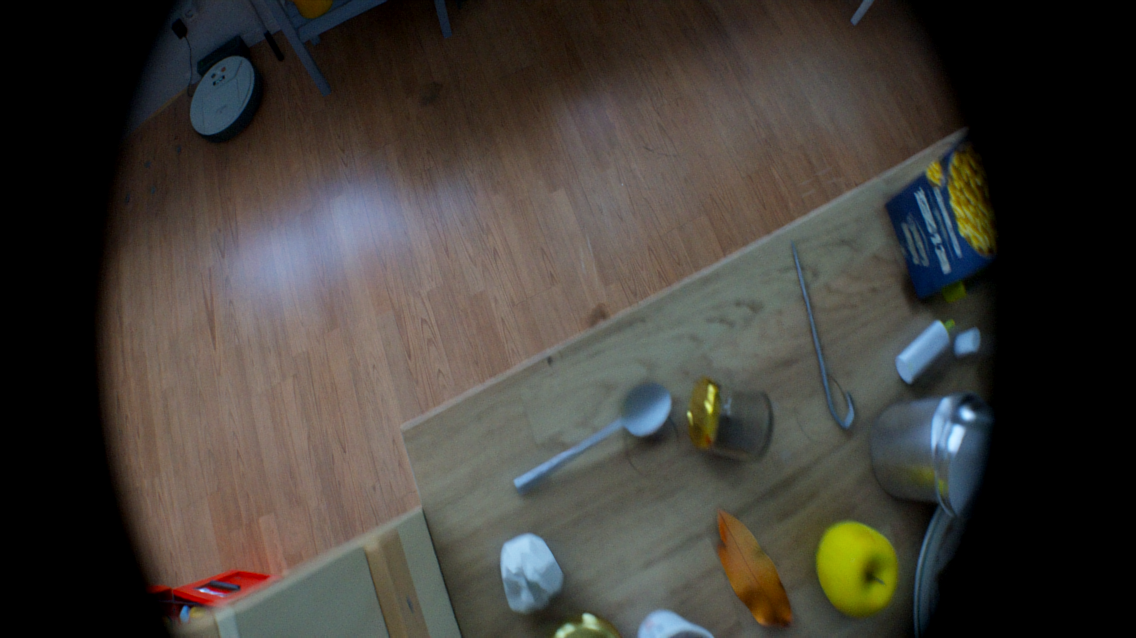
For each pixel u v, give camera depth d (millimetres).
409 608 238
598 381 404
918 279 412
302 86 1562
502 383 404
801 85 1549
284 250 1420
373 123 1518
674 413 397
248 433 1292
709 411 343
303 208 1452
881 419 384
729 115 1516
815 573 365
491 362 1336
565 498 382
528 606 342
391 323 1364
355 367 1335
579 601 364
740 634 356
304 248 1420
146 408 1306
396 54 1583
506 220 1434
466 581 368
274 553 1216
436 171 1474
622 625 360
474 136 1501
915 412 341
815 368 405
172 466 1266
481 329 1358
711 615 360
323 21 1322
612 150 1486
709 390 351
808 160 1479
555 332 1354
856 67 1574
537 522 378
